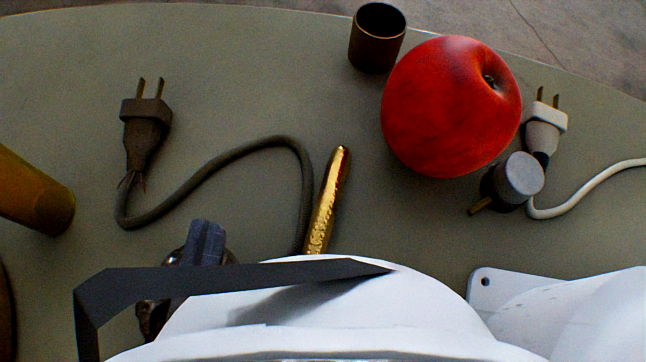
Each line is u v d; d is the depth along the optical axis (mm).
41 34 229
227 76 219
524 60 238
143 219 183
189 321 58
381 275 66
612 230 201
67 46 225
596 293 113
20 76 216
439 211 199
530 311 144
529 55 1259
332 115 213
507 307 170
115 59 221
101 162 198
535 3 1371
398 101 163
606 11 1433
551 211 196
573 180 210
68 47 224
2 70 218
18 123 204
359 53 210
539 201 204
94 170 196
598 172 213
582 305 111
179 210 192
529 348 121
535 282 183
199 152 202
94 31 229
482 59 156
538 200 204
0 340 148
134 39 227
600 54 1313
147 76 217
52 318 168
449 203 200
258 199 196
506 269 190
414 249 192
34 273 175
